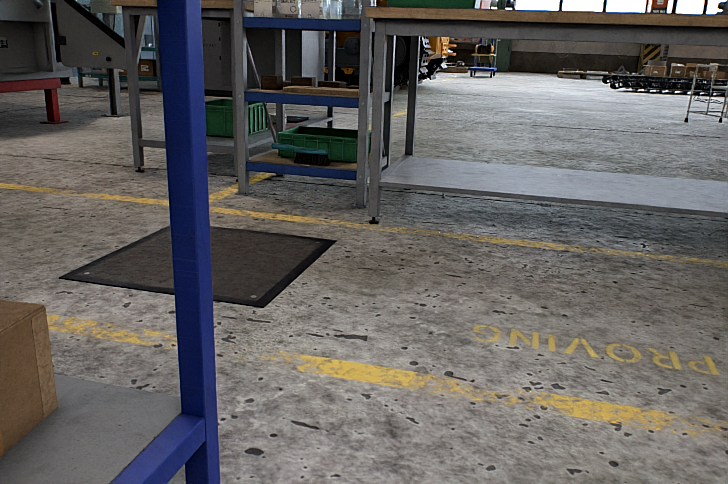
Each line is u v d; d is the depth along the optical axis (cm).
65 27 462.2
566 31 226.6
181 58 80.6
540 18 224.8
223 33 422.8
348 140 304.7
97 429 91.9
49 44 463.8
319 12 283.4
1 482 80.5
